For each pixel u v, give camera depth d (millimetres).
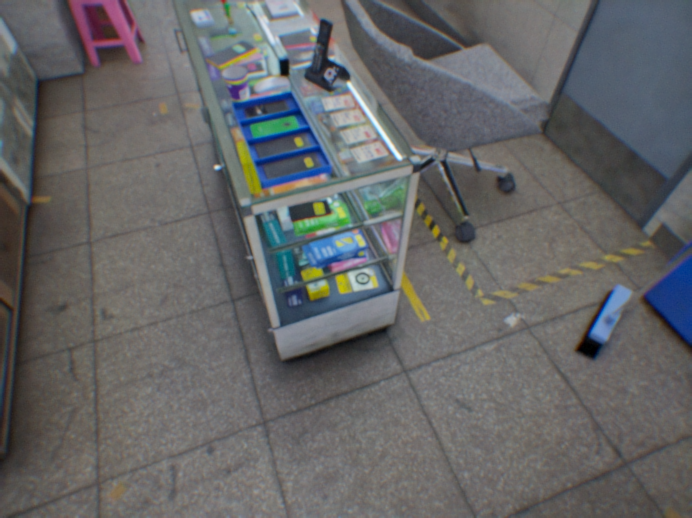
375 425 1740
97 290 2123
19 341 1962
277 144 1256
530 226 2367
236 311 2051
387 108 3012
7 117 2419
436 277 2167
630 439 1711
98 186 2552
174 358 1911
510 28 2851
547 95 2710
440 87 1693
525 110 1954
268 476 1630
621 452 1683
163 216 2412
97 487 1612
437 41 2175
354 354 1921
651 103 2121
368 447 1690
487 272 2185
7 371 1782
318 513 1559
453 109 1774
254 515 1556
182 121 2923
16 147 2414
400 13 1992
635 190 2326
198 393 1818
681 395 1816
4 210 2132
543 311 2051
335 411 1772
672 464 1659
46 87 3151
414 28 2070
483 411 1773
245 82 1350
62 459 1670
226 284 2143
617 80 2253
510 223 2380
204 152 2735
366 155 1246
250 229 1199
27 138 2597
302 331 1707
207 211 2435
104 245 2289
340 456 1671
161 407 1784
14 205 2246
